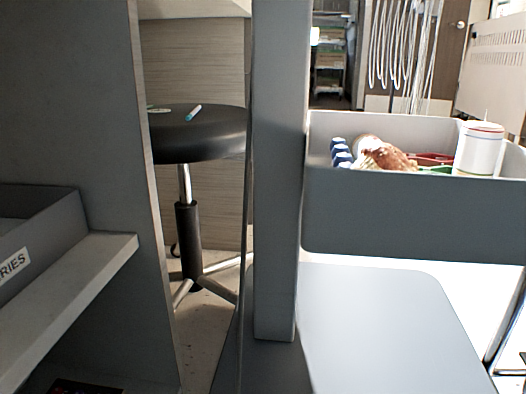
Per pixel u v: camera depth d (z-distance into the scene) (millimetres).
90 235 382
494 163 402
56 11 299
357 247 305
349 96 5011
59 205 330
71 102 336
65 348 505
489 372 499
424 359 512
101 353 496
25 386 478
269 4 350
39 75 327
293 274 489
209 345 722
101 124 342
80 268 321
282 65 375
